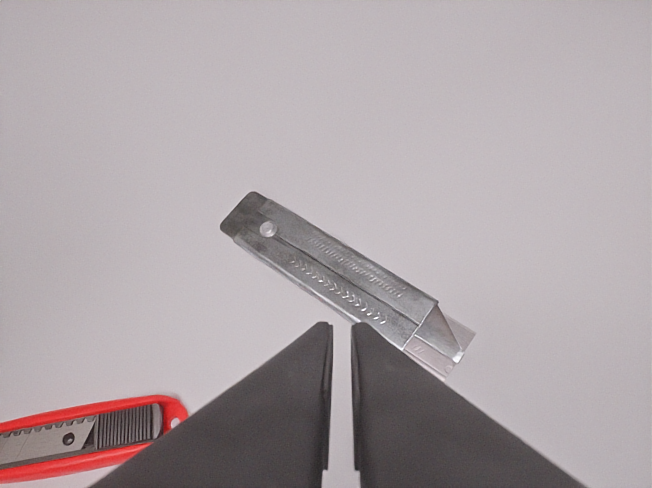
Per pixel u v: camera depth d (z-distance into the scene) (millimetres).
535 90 278
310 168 280
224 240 269
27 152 321
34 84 348
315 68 312
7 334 266
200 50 335
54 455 224
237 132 300
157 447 82
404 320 229
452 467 76
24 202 303
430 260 246
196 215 279
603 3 297
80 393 245
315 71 311
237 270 260
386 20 320
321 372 117
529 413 210
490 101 280
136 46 348
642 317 219
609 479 195
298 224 260
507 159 263
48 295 272
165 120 314
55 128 326
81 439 227
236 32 337
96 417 226
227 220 269
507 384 216
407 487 71
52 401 246
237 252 265
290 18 335
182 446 82
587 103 269
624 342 215
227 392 103
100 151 311
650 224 236
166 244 274
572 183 251
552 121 268
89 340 257
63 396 246
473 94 284
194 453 80
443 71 295
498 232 246
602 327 220
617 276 228
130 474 74
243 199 273
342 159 279
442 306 235
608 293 225
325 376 114
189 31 345
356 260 246
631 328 217
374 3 328
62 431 230
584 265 232
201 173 291
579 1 301
